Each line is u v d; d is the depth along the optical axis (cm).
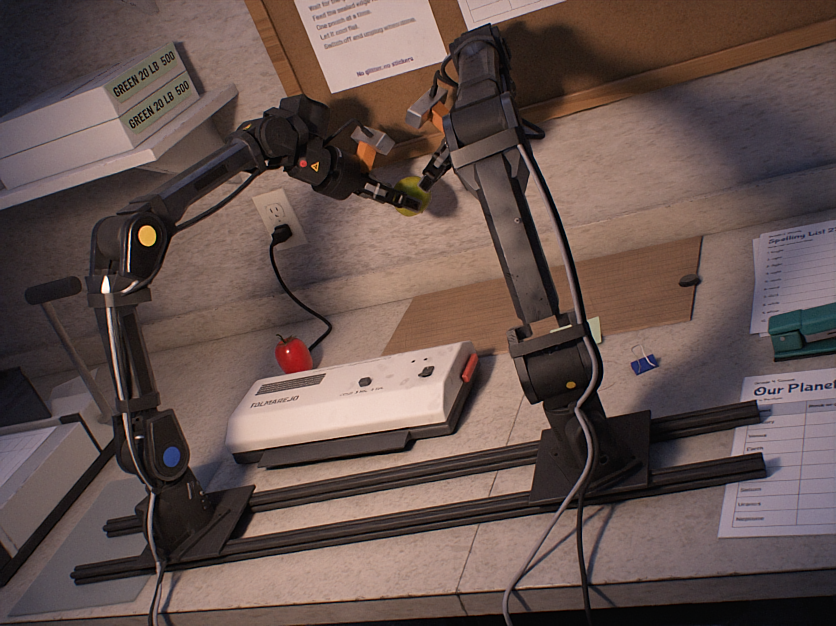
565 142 162.3
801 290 136.3
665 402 126.7
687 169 158.7
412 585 115.1
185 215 192.5
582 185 165.3
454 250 179.0
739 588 99.2
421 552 119.6
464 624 138.0
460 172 111.9
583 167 163.7
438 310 174.1
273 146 145.3
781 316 124.5
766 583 97.8
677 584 101.3
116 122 153.9
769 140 152.6
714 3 143.6
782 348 124.3
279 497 138.4
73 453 166.7
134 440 128.7
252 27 167.9
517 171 110.2
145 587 135.8
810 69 145.6
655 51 149.5
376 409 141.9
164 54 166.1
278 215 185.4
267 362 184.1
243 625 126.1
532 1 150.8
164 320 205.2
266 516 139.5
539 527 115.3
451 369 141.5
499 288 172.3
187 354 202.5
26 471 159.9
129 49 177.1
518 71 157.2
